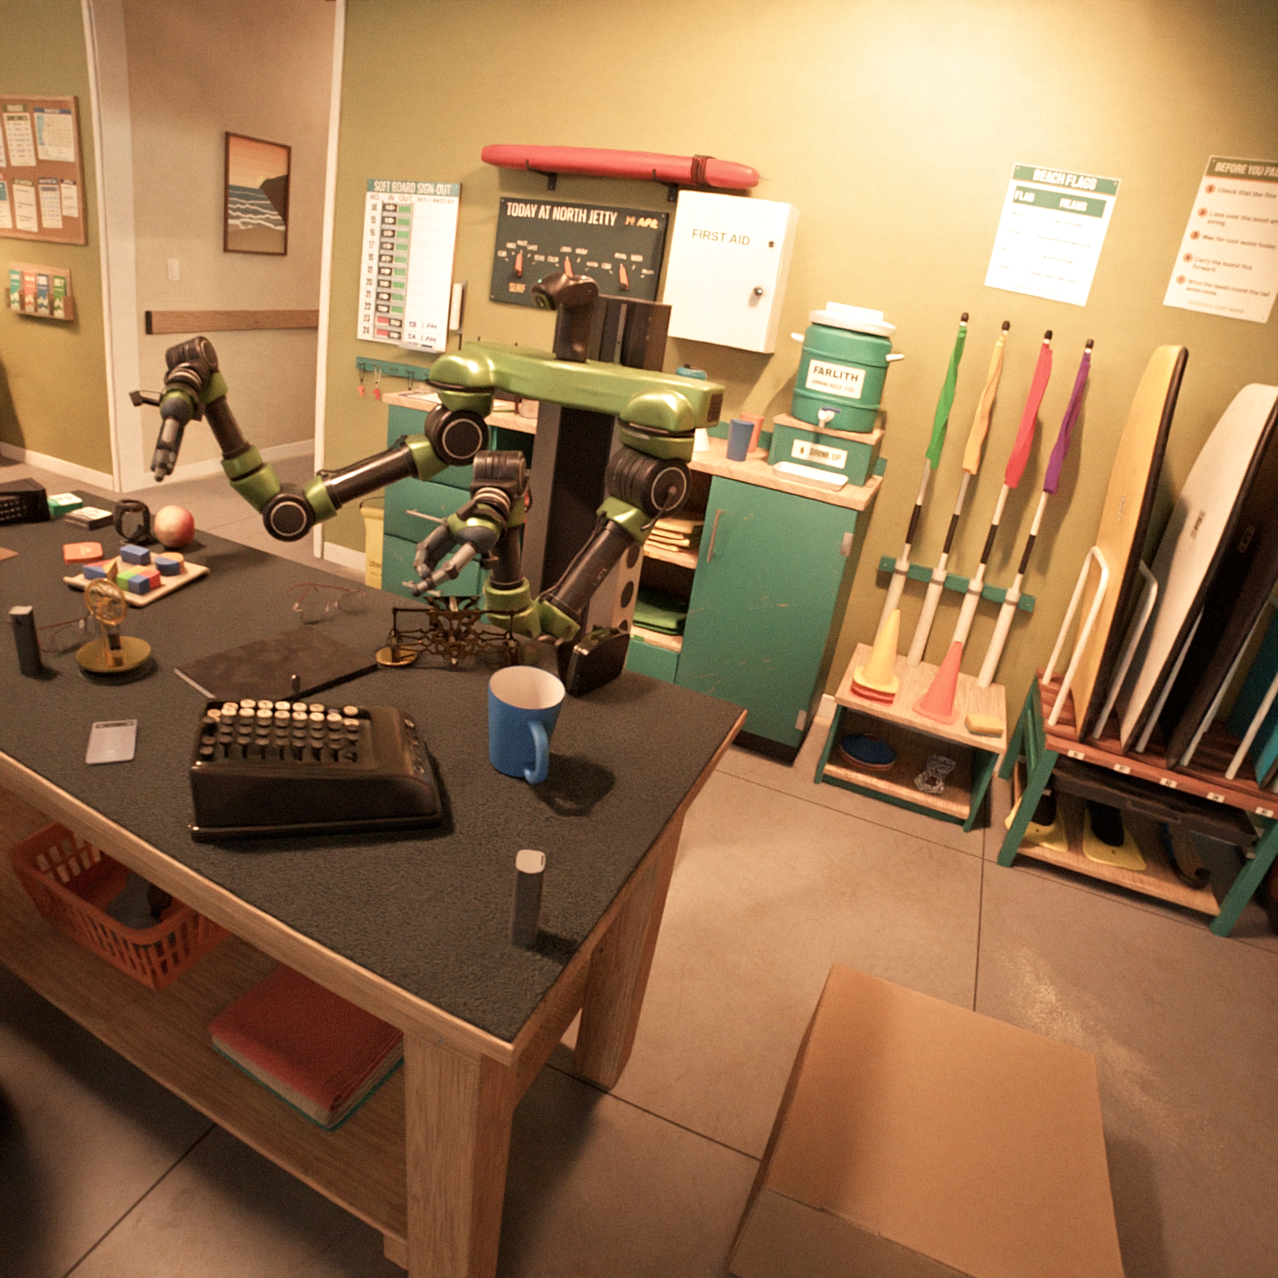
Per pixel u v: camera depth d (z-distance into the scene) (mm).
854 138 2316
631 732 1111
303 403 5328
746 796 2438
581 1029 1428
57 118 3544
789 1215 1059
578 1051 1453
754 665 2521
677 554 2567
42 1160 1145
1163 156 2015
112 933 1260
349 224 3106
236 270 4461
